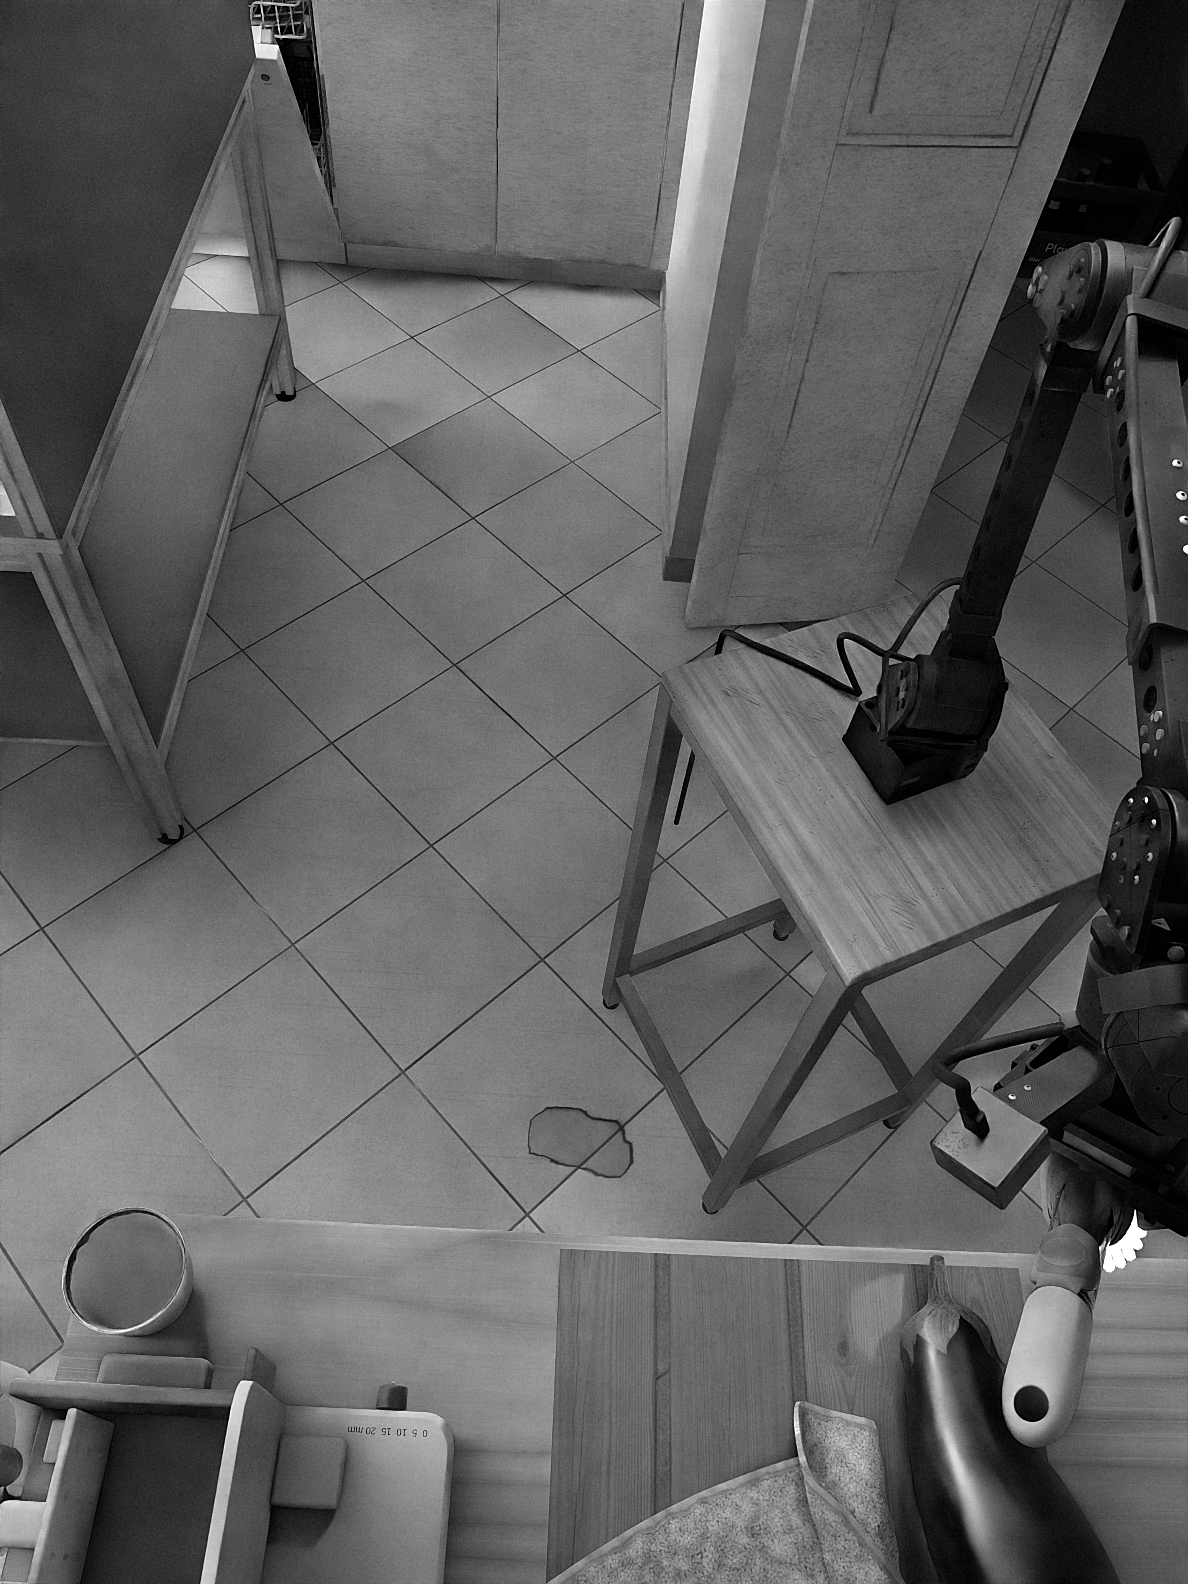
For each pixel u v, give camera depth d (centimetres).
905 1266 89.4
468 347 294.1
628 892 163.0
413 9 252.4
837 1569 76.3
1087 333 75.2
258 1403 67.8
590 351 296.9
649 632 244.4
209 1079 184.3
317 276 306.6
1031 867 115.5
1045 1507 71.6
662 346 294.1
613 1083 189.0
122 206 157.5
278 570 246.5
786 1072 129.0
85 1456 69.8
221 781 215.9
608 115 270.3
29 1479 72.9
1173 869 56.6
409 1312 85.0
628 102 267.7
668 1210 178.3
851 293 182.9
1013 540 95.5
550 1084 188.1
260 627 237.3
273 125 249.5
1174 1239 181.1
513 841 213.3
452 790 218.5
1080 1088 60.4
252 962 196.1
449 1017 193.2
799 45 151.9
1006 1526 70.8
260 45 226.8
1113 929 63.9
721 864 213.8
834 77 154.1
